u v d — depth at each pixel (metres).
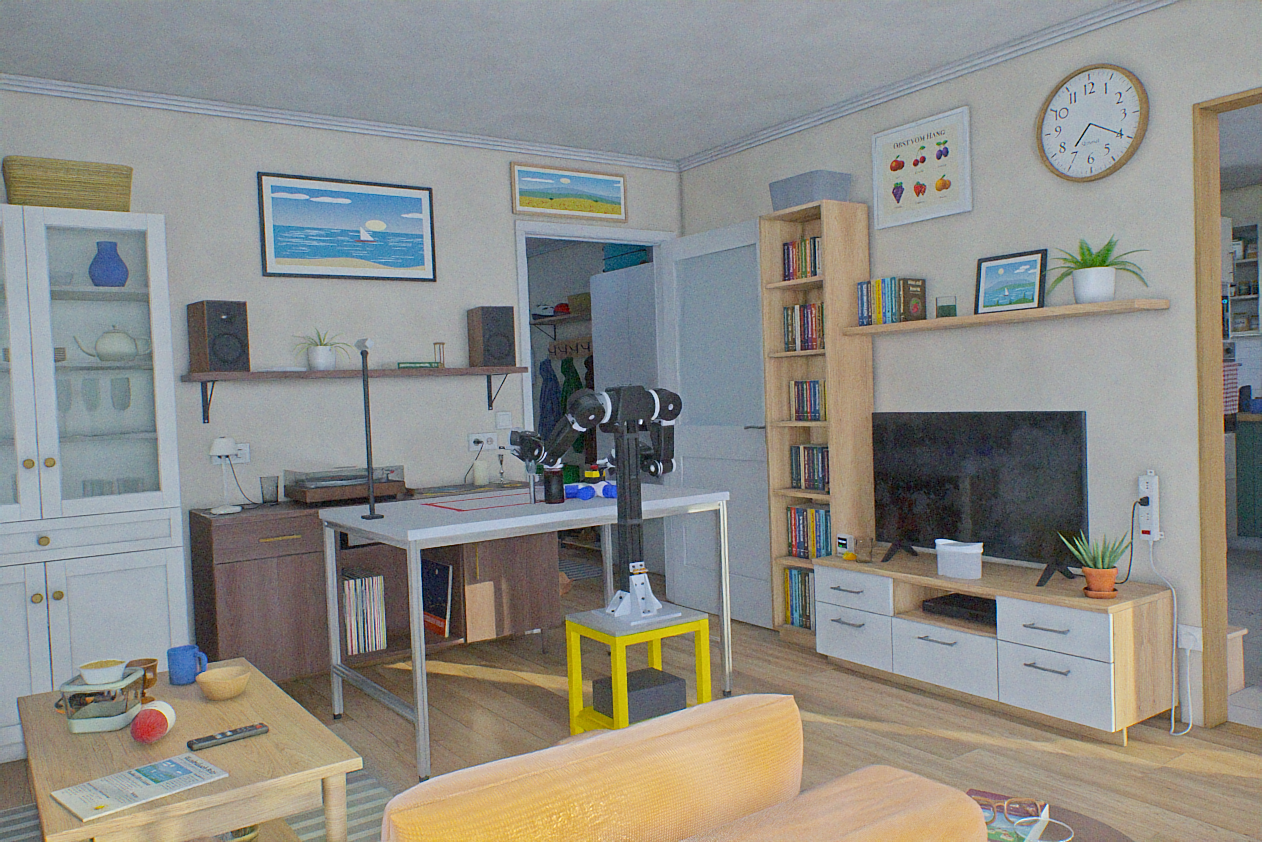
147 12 3.137
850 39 3.635
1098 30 3.489
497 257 4.869
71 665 3.483
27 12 3.101
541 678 4.191
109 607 3.556
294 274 4.285
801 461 4.612
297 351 4.312
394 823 0.891
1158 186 3.346
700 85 4.115
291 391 4.298
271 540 3.768
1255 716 3.400
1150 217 3.374
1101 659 3.149
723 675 3.859
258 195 4.207
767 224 4.582
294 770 2.084
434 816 0.902
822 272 4.430
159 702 2.337
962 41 3.704
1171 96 3.295
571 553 7.455
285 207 4.267
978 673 3.538
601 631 3.098
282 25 3.288
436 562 4.465
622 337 6.589
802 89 4.226
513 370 4.645
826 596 4.146
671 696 3.222
